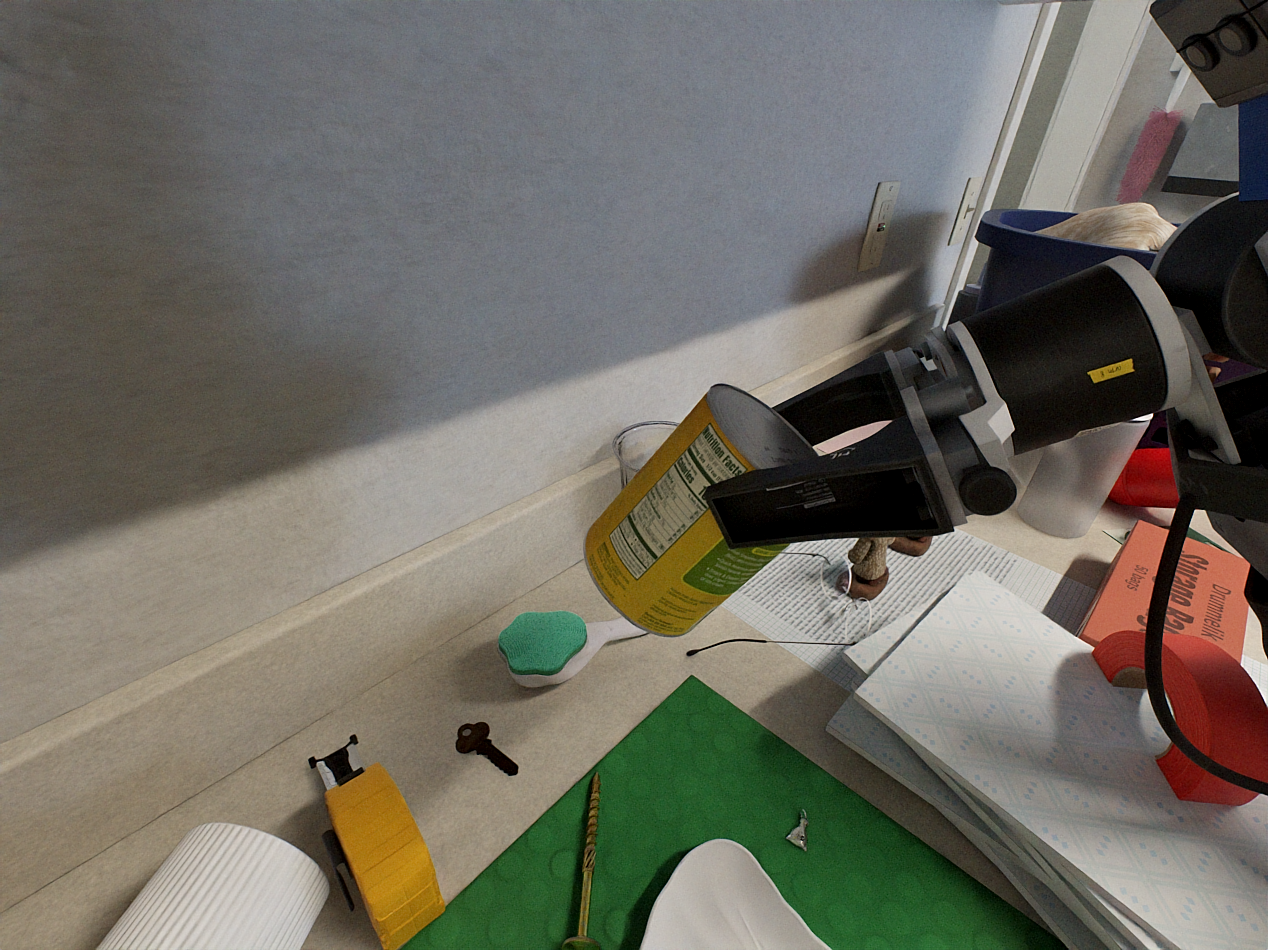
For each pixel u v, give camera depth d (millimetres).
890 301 974
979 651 383
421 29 299
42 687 288
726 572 257
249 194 273
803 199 642
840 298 819
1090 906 289
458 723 406
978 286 1058
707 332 603
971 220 1135
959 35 774
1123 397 192
